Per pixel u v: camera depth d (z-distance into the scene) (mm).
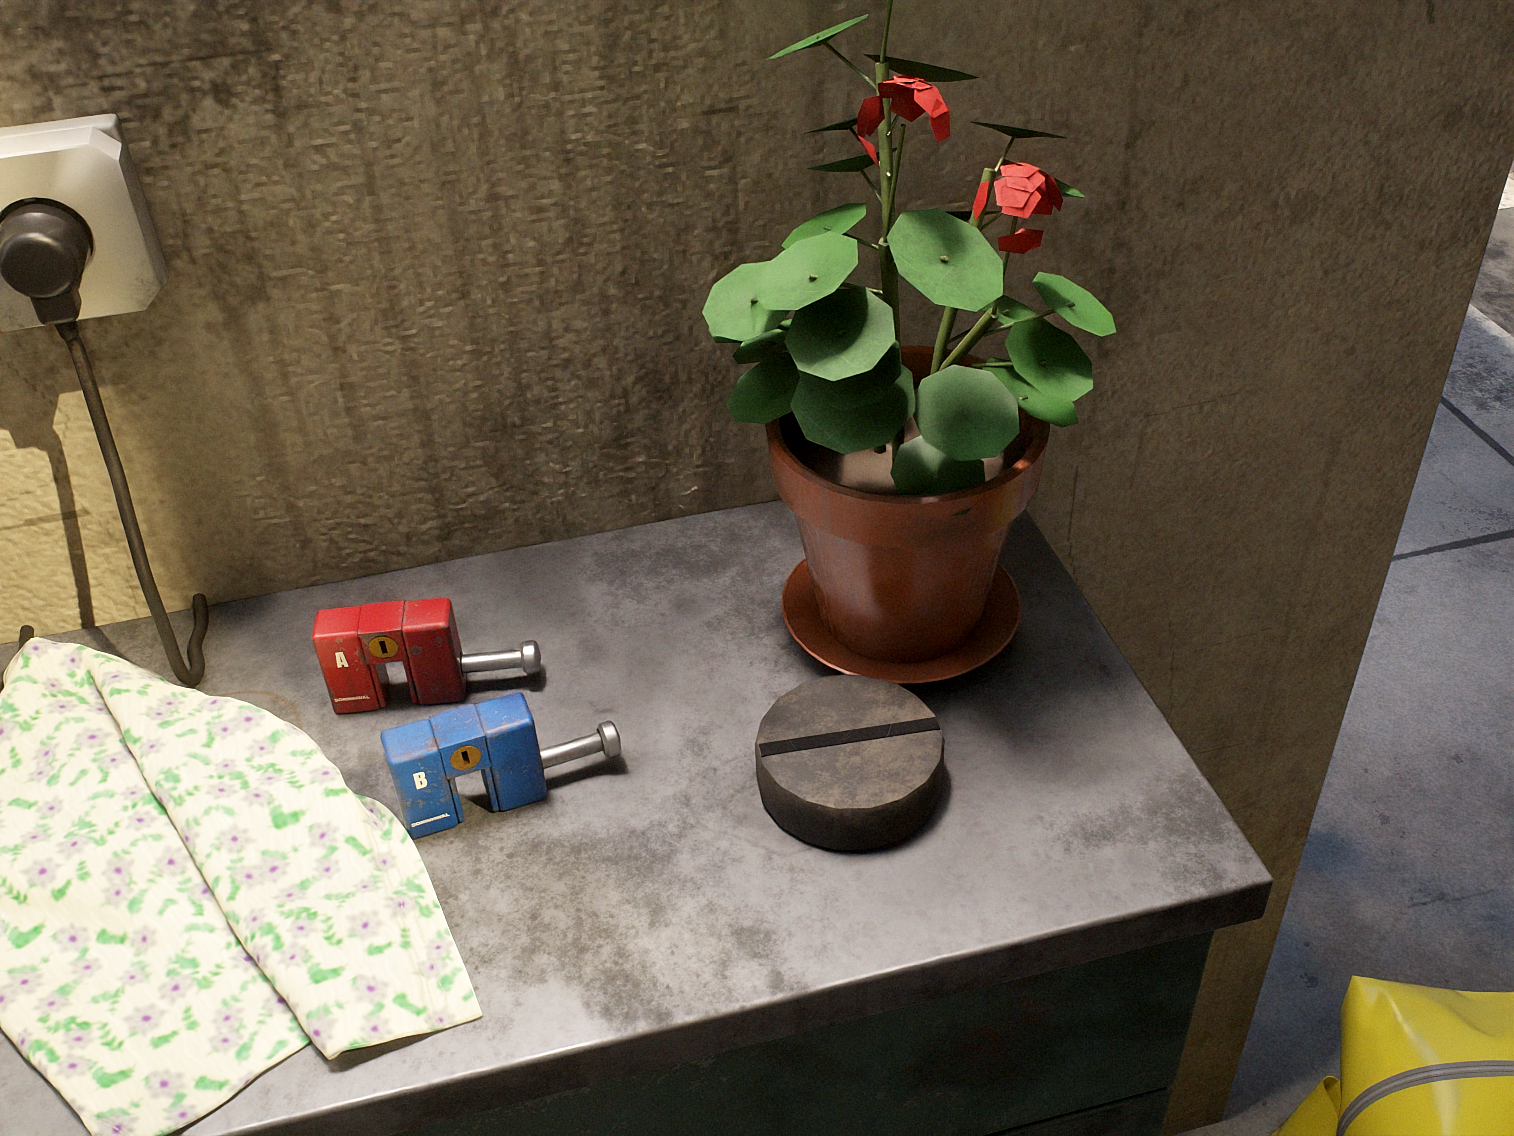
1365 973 1734
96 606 843
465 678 793
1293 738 1204
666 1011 635
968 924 664
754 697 782
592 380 833
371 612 762
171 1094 610
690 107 749
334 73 695
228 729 743
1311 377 967
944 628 768
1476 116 873
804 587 832
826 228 709
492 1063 619
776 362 745
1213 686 1137
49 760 735
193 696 764
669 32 723
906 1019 693
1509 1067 1262
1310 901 1816
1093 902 671
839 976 645
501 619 838
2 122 672
